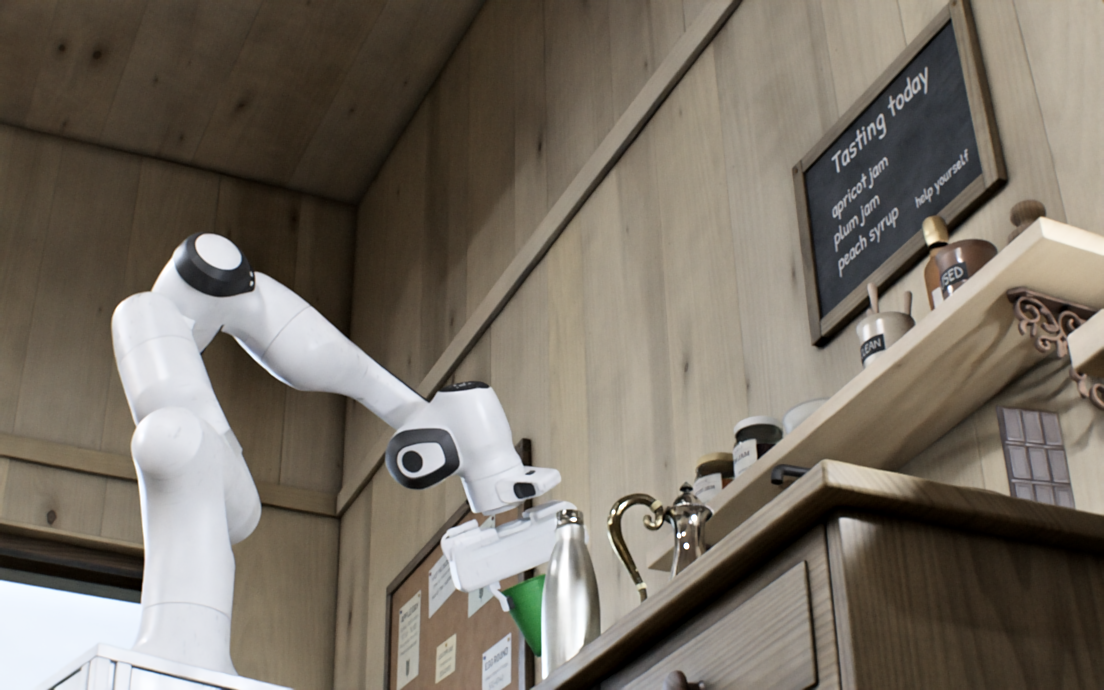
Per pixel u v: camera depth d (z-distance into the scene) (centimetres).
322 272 503.3
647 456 283.9
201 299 219.8
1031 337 172.5
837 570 132.4
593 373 313.6
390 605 397.8
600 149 328.8
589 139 341.0
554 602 191.7
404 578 391.1
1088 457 176.8
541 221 358.0
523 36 397.0
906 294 202.3
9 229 464.5
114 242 477.3
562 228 343.6
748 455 221.0
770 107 266.7
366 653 414.9
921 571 135.0
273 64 457.8
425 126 464.4
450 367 392.1
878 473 134.2
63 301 460.7
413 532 398.2
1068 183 189.6
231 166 502.1
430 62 457.4
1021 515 138.8
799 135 255.5
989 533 140.4
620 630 161.1
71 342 455.4
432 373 403.5
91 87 466.1
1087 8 191.9
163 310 214.4
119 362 212.0
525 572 320.6
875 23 239.6
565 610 190.6
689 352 276.8
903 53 227.5
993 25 210.5
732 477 237.2
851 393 195.2
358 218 516.4
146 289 474.2
